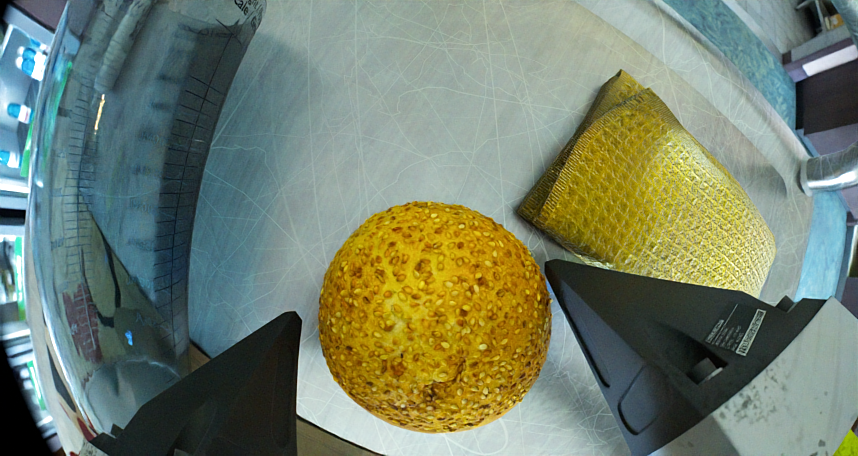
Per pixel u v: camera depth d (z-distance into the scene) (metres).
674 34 0.123
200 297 0.074
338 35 0.097
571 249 0.101
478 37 0.109
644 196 0.095
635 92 0.106
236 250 0.081
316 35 0.095
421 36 0.104
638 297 0.062
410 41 0.103
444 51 0.105
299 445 0.074
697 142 0.111
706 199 0.102
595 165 0.094
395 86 0.100
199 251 0.076
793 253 0.134
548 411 0.100
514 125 0.108
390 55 0.101
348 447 0.080
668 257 0.095
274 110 0.089
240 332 0.077
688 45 0.124
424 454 0.087
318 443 0.077
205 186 0.079
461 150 0.103
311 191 0.090
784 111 1.539
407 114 0.100
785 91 1.578
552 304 0.105
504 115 0.108
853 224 1.681
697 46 0.124
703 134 0.129
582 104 0.115
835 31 1.119
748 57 1.488
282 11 0.092
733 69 0.130
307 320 0.085
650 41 0.126
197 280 0.074
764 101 0.135
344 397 0.084
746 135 0.138
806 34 1.893
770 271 0.136
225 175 0.082
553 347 0.103
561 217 0.089
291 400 0.053
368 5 0.100
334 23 0.097
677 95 0.128
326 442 0.078
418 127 0.100
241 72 0.086
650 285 0.066
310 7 0.095
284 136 0.089
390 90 0.099
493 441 0.093
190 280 0.073
